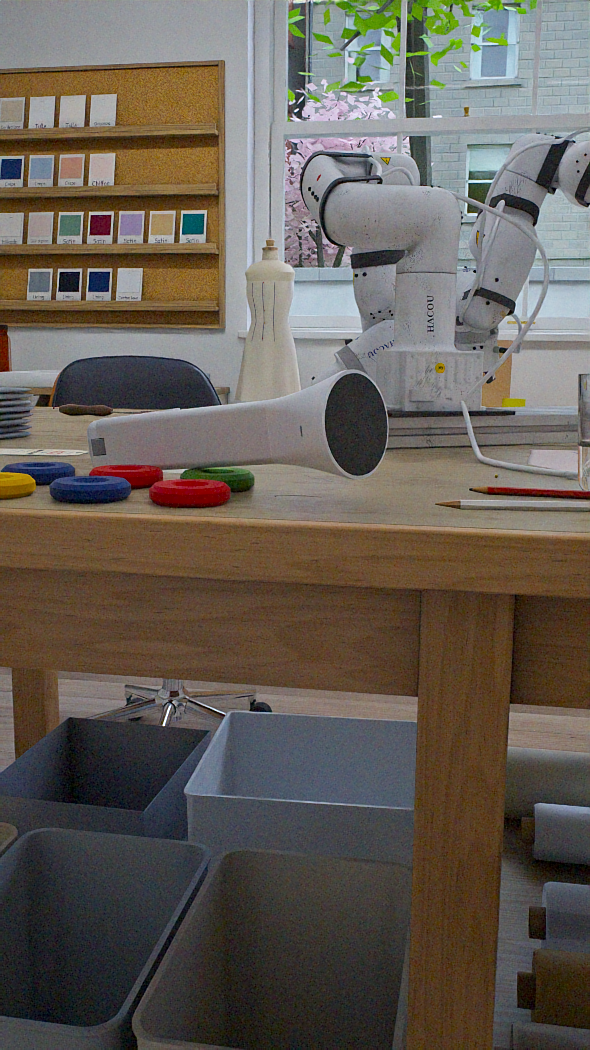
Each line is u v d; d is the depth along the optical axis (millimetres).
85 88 3568
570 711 2882
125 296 3645
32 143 3637
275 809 1542
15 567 764
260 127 3591
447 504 793
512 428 1322
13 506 781
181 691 2491
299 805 1536
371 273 1496
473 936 800
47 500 813
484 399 3184
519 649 779
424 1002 818
